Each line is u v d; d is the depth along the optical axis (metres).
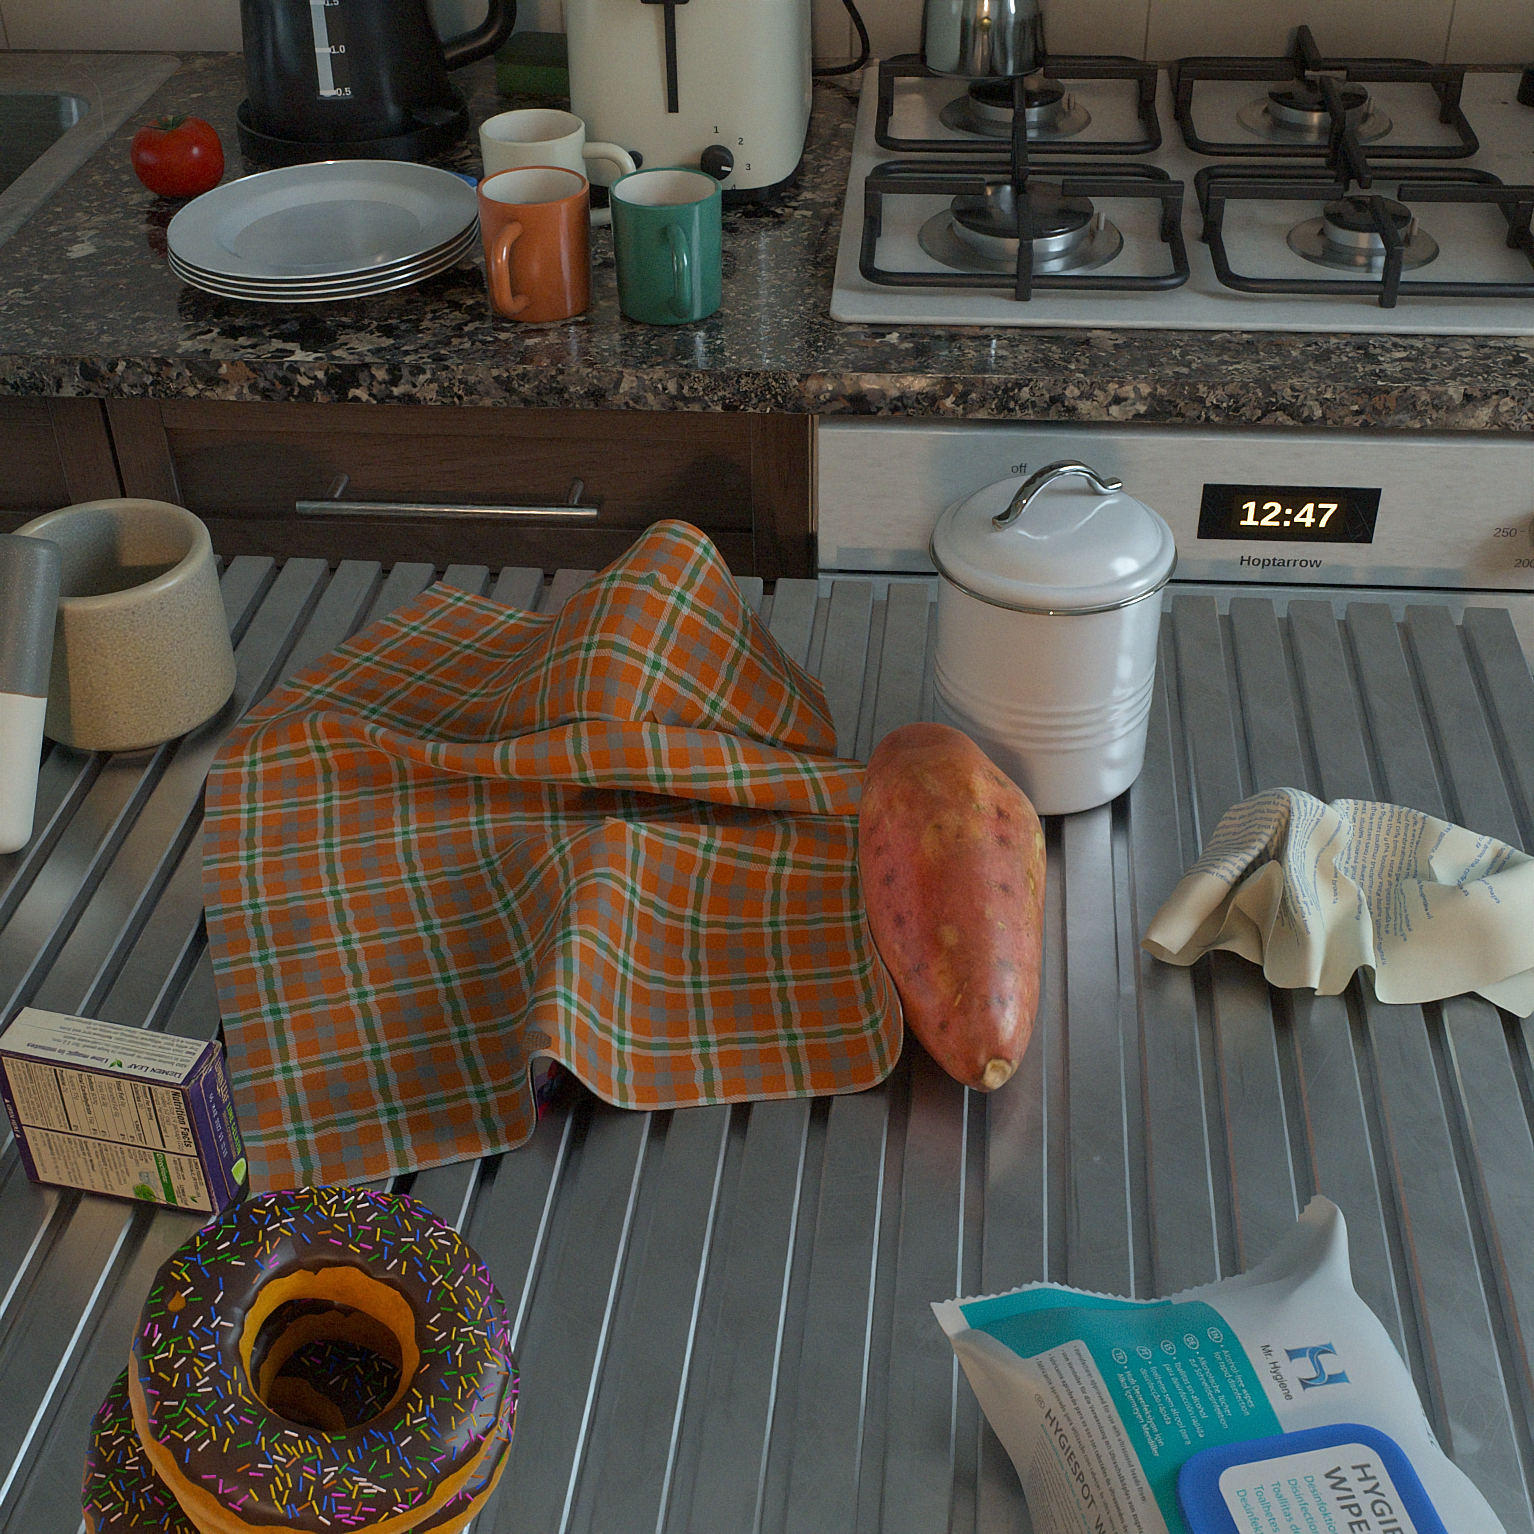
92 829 1.011
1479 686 1.114
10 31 1.809
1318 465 1.267
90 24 1.799
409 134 1.554
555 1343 0.756
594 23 1.410
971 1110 0.864
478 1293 0.584
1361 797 1.016
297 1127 0.844
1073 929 0.939
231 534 1.412
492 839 0.995
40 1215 0.810
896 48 1.753
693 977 0.914
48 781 1.044
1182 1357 0.659
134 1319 0.768
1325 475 1.270
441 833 1.002
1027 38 1.540
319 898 0.963
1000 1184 0.815
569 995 0.849
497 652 1.132
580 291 1.321
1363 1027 0.897
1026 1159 0.825
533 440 1.358
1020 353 1.276
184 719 1.056
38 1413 0.735
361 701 1.096
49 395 1.314
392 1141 0.837
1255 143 1.555
